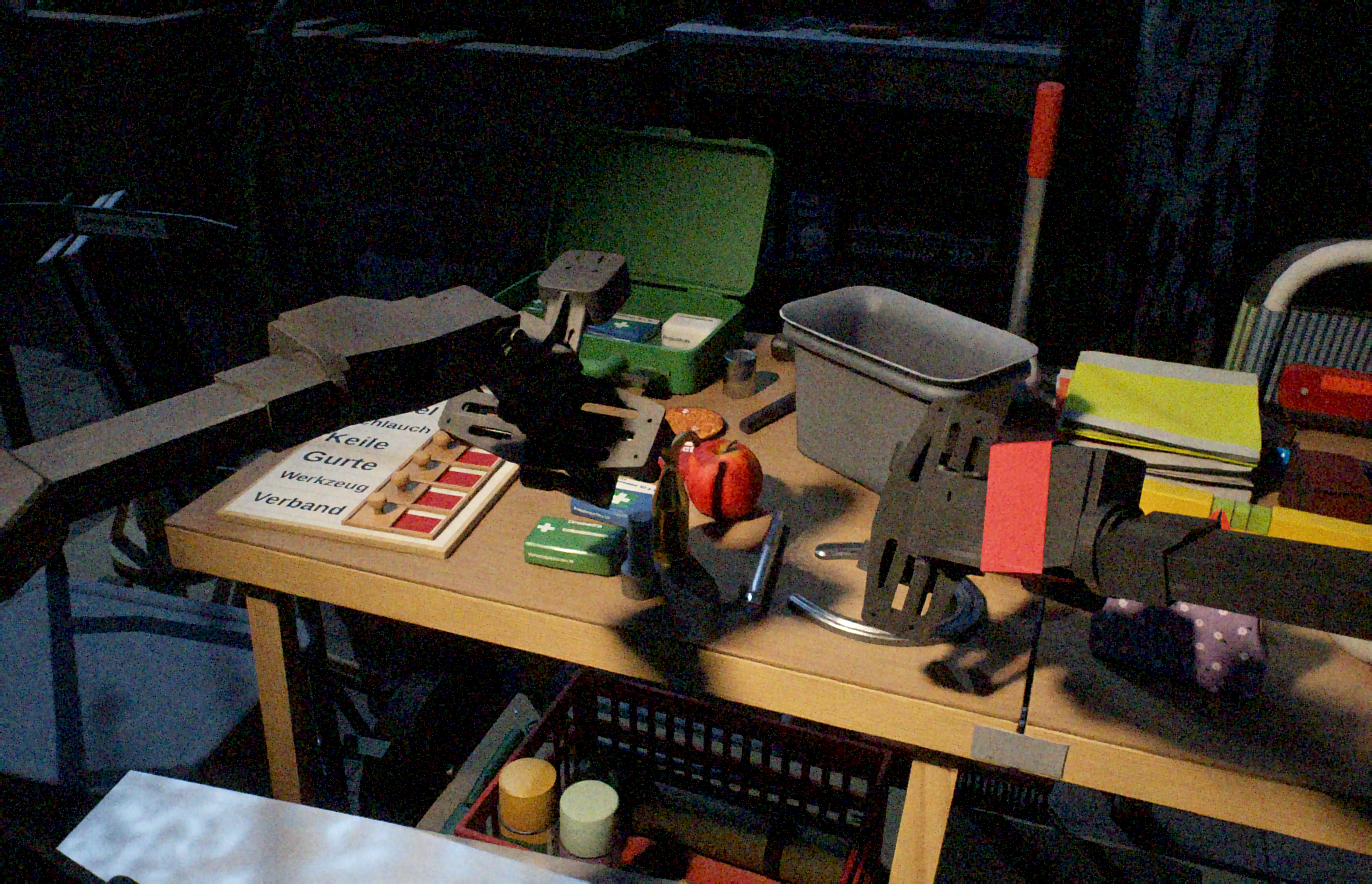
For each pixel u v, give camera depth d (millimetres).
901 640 843
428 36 3059
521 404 682
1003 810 1756
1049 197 3540
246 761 1277
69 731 1206
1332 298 3326
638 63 3124
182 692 1264
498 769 1474
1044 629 868
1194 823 1738
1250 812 749
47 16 3436
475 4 3872
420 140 3217
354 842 877
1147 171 2827
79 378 3107
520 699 1692
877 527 741
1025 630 866
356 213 3210
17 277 3810
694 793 1416
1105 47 3307
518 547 958
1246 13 2614
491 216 3241
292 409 543
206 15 3567
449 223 3297
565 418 724
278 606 1021
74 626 1366
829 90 2961
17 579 438
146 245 2243
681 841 1402
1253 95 2713
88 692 1262
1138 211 2870
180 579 2212
